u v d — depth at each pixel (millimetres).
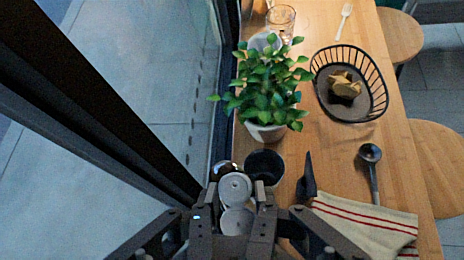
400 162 534
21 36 188
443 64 1636
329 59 681
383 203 505
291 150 587
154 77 2015
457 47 1674
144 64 2099
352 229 485
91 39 2370
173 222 161
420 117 1508
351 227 488
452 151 781
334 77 608
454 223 1243
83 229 1557
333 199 522
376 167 538
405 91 1598
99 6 2589
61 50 225
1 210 1717
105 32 2380
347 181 535
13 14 182
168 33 2218
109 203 1605
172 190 544
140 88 1989
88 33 2419
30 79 213
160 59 2093
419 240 467
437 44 1710
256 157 510
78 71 246
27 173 1817
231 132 1282
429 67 1643
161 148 434
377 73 637
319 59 687
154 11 2392
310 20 755
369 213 497
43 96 237
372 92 617
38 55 202
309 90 649
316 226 143
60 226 1592
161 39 2199
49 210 1655
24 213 1677
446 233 1231
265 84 466
